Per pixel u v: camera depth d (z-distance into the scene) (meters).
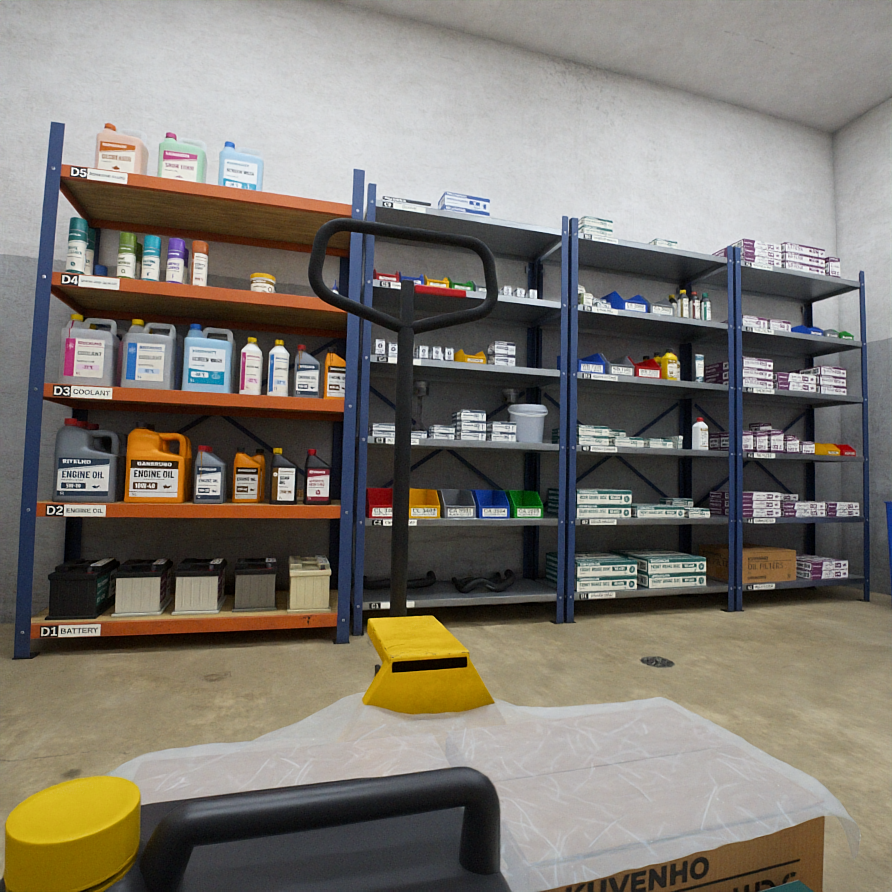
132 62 2.604
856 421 3.661
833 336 3.263
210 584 2.219
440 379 2.942
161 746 1.381
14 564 2.384
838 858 1.010
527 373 2.668
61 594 2.055
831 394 3.217
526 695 1.781
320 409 2.288
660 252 2.926
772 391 3.089
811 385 3.192
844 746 1.452
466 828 0.340
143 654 2.052
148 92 2.620
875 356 3.550
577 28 3.044
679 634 2.503
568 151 3.256
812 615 2.880
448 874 0.330
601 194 3.306
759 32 3.009
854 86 3.392
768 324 3.139
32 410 1.992
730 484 2.974
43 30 2.499
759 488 3.544
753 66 3.273
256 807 0.301
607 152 3.332
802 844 0.617
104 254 2.539
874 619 2.805
